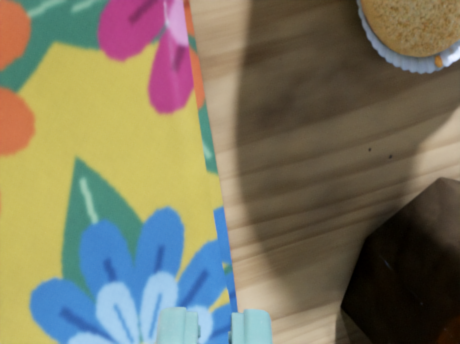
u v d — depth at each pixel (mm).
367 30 371
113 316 385
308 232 411
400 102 404
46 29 333
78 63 341
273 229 404
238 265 404
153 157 366
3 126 339
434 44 382
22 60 333
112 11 339
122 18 342
